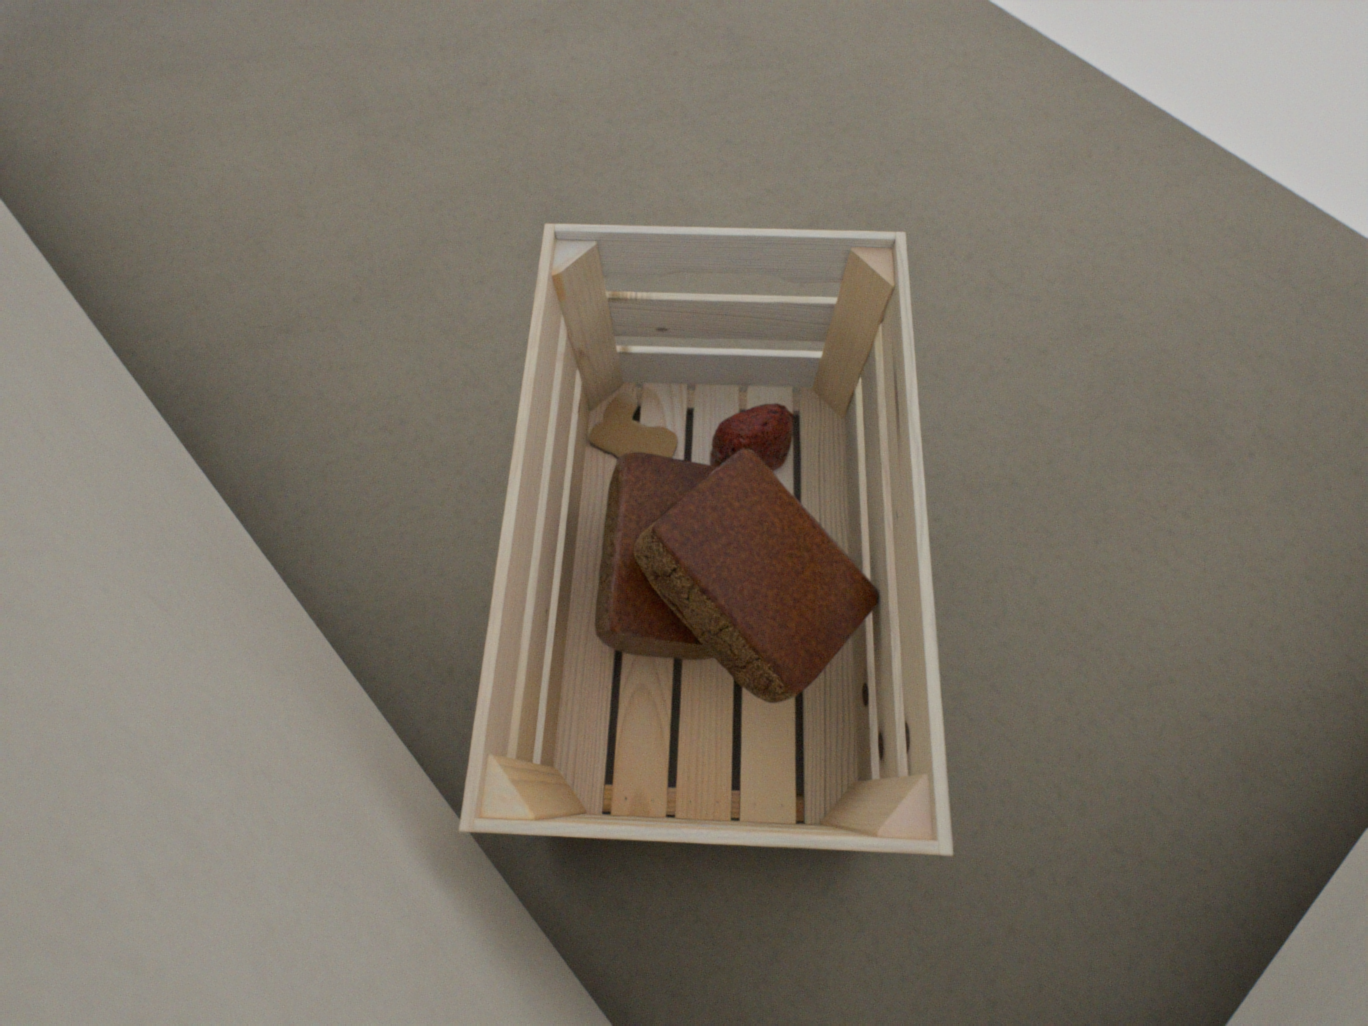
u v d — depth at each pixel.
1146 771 0.745
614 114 1.076
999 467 0.867
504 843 0.731
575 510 0.811
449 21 1.152
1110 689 0.775
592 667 0.773
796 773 0.750
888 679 0.620
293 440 0.894
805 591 0.632
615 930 0.702
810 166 1.035
